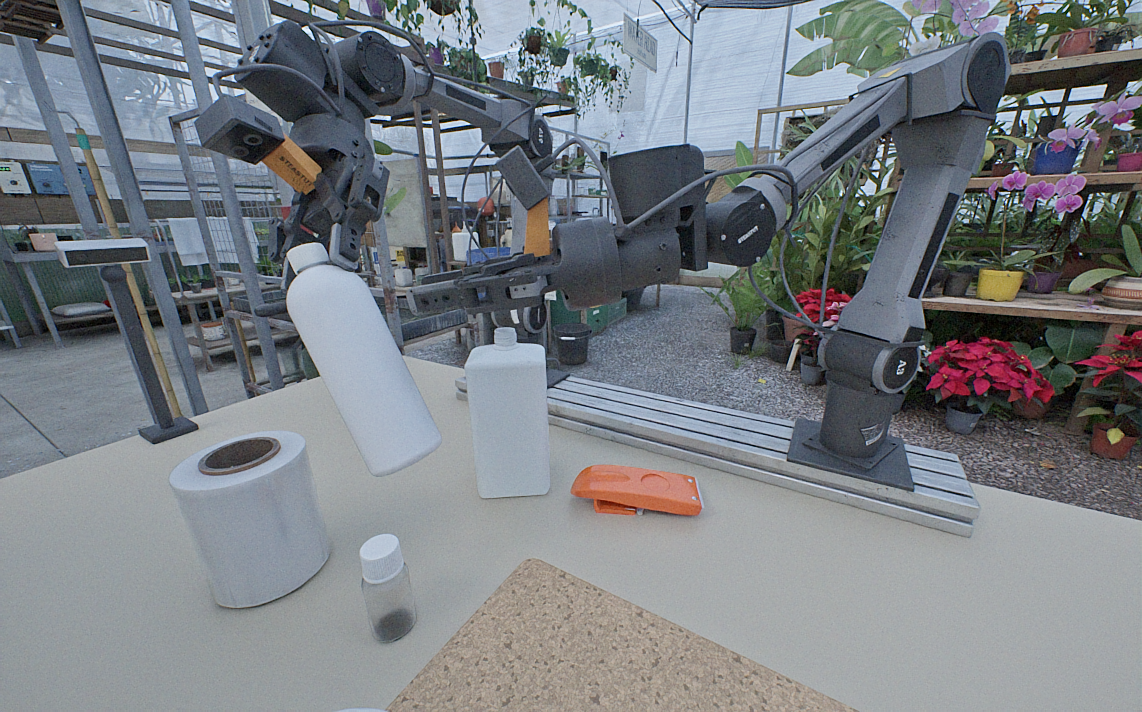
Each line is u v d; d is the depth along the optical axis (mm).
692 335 3851
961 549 446
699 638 354
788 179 354
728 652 342
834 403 525
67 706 316
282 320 2011
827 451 536
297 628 373
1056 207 1962
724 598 395
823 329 527
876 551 446
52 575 434
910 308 466
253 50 393
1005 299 2130
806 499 527
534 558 439
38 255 3561
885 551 445
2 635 372
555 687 319
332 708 312
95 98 1452
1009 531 470
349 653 351
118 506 537
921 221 452
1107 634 356
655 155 325
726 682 321
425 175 4331
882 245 487
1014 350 2126
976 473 1797
